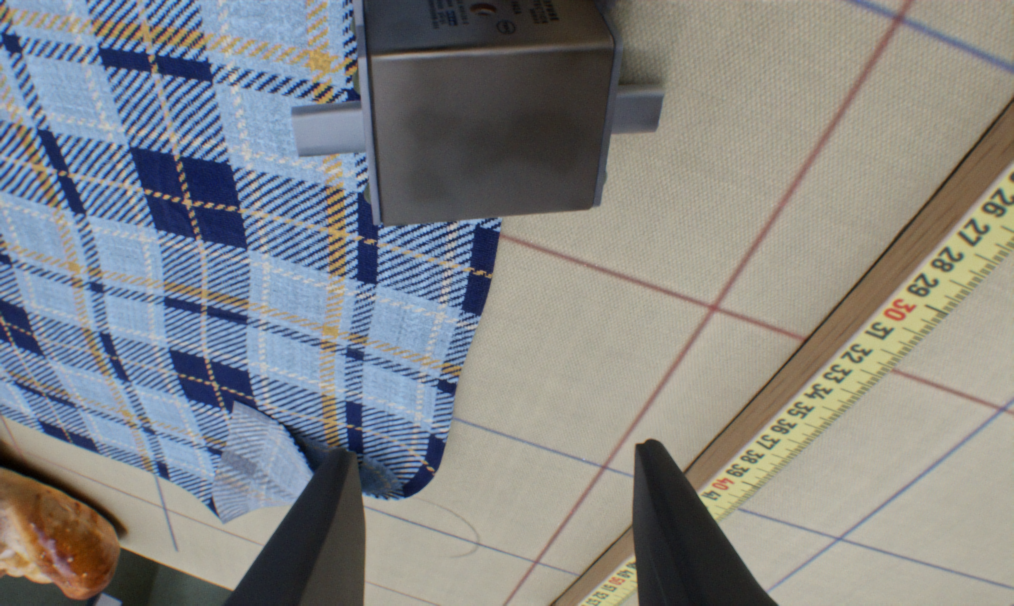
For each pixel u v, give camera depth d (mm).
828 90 180
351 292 271
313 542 78
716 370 260
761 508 314
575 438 307
